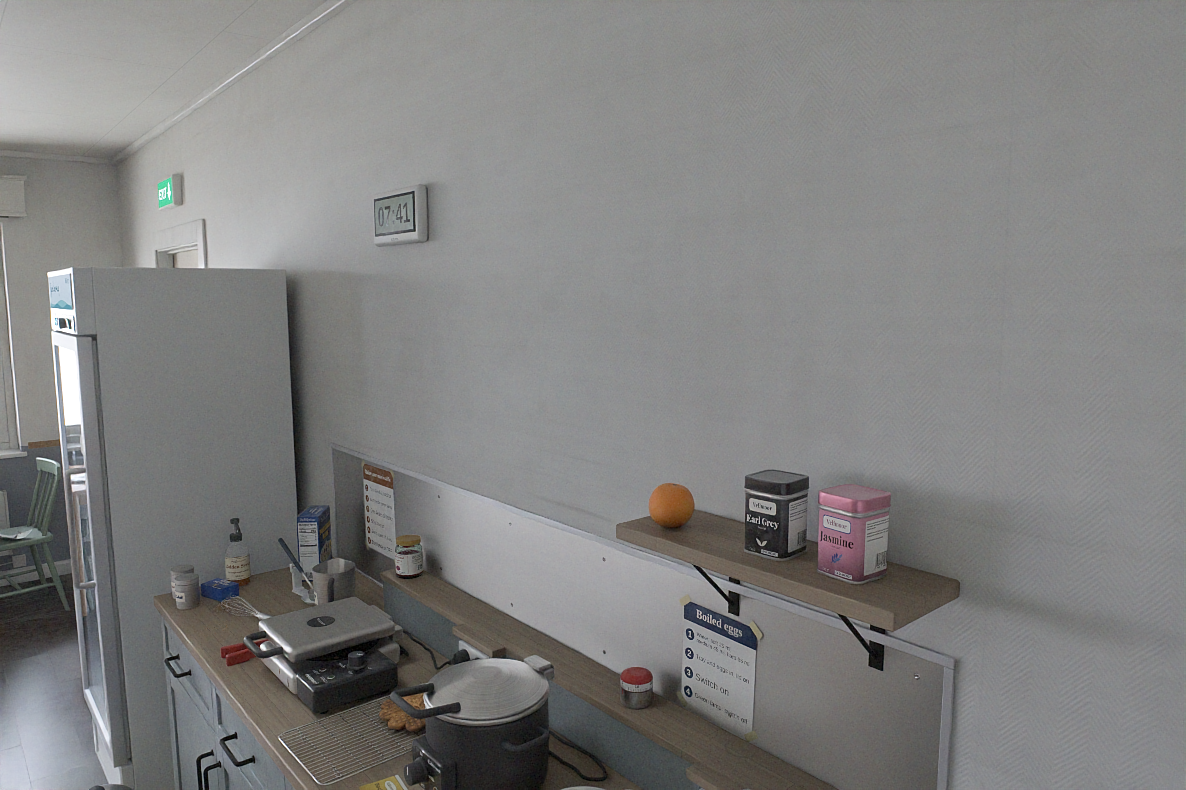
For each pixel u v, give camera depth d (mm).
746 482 1198
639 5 1468
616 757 1525
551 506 1800
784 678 1330
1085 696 977
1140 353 905
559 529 1773
